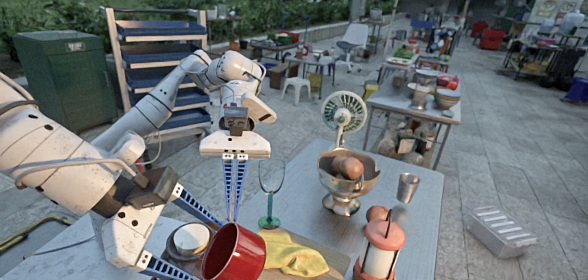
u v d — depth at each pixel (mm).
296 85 3982
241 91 632
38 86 2707
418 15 10764
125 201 358
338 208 994
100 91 2941
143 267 357
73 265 875
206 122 2659
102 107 3004
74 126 2814
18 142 293
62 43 2543
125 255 341
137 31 2067
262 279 746
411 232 941
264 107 588
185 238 576
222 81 772
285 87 4126
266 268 776
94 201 331
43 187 313
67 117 2738
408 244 894
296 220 952
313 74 4739
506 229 1914
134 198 334
